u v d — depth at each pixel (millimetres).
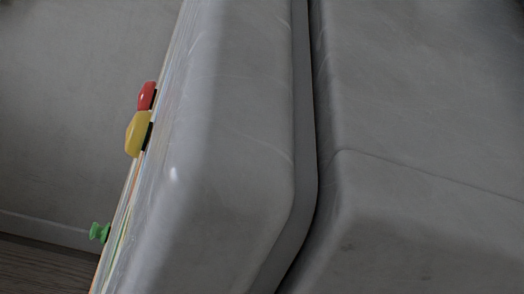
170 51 644
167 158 239
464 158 281
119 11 1805
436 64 343
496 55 379
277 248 258
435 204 248
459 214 249
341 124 269
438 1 413
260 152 241
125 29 1838
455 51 364
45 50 1888
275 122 260
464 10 417
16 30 1852
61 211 2279
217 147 234
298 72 320
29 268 2251
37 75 1940
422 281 249
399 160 263
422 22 379
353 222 232
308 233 259
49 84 1958
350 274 248
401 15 376
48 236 2335
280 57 302
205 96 258
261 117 258
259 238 239
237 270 249
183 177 226
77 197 2237
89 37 1857
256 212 231
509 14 439
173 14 1806
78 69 1923
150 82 638
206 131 240
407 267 245
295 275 260
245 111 257
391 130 278
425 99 309
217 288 255
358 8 362
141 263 254
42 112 2022
